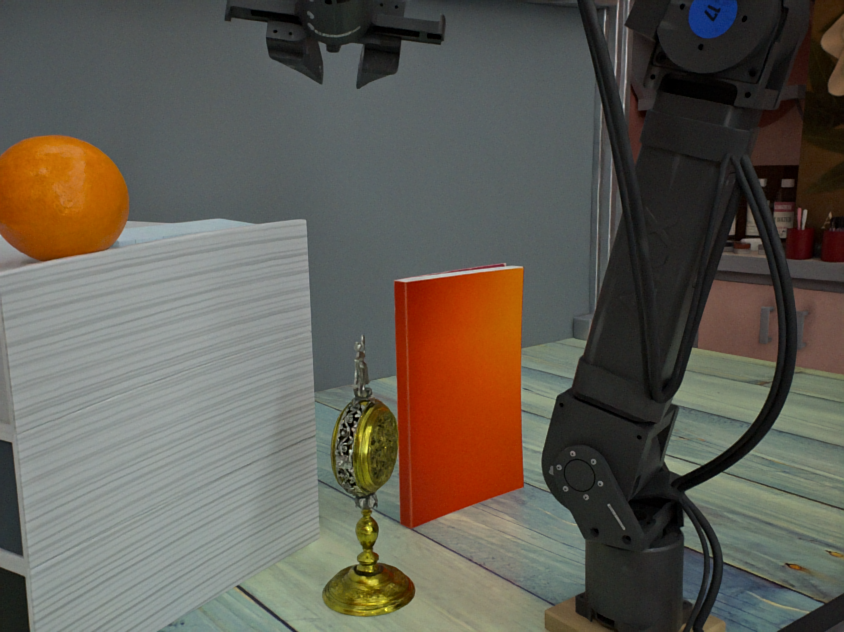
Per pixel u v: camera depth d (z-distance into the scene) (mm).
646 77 495
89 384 546
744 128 492
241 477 661
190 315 606
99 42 963
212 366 626
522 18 1327
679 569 564
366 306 1227
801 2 486
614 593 561
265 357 669
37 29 926
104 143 980
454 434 781
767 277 2346
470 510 796
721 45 459
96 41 961
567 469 550
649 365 525
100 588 569
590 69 1432
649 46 2879
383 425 621
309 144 1135
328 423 1058
